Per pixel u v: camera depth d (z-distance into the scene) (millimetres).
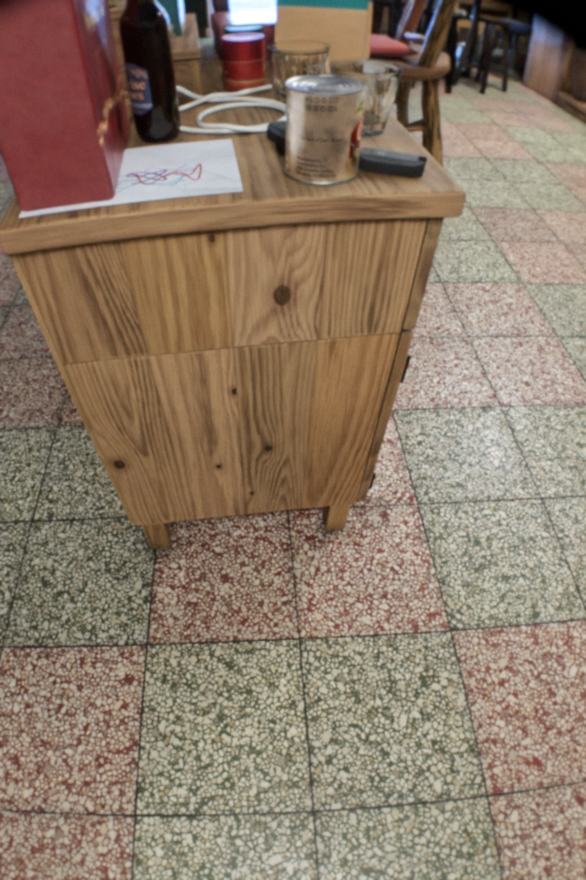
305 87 438
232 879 713
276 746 829
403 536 1059
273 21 798
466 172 2170
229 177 506
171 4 688
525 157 2311
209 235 504
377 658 911
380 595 983
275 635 944
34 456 1230
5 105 396
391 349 659
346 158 471
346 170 482
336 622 954
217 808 776
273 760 816
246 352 639
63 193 473
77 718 865
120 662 923
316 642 933
